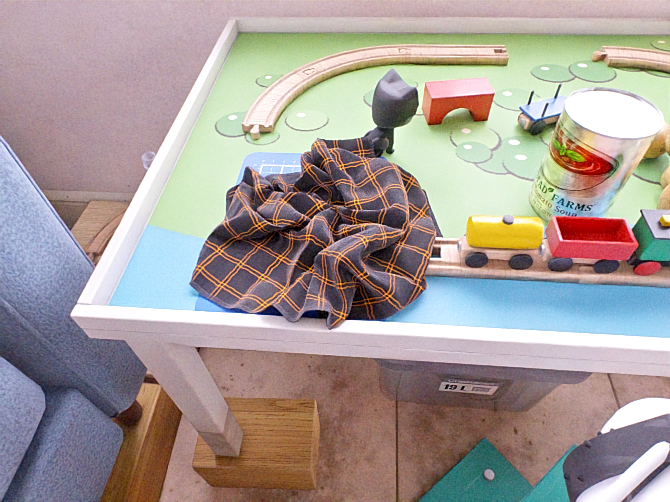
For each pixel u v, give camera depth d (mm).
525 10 752
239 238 454
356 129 584
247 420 784
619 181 413
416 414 921
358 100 628
